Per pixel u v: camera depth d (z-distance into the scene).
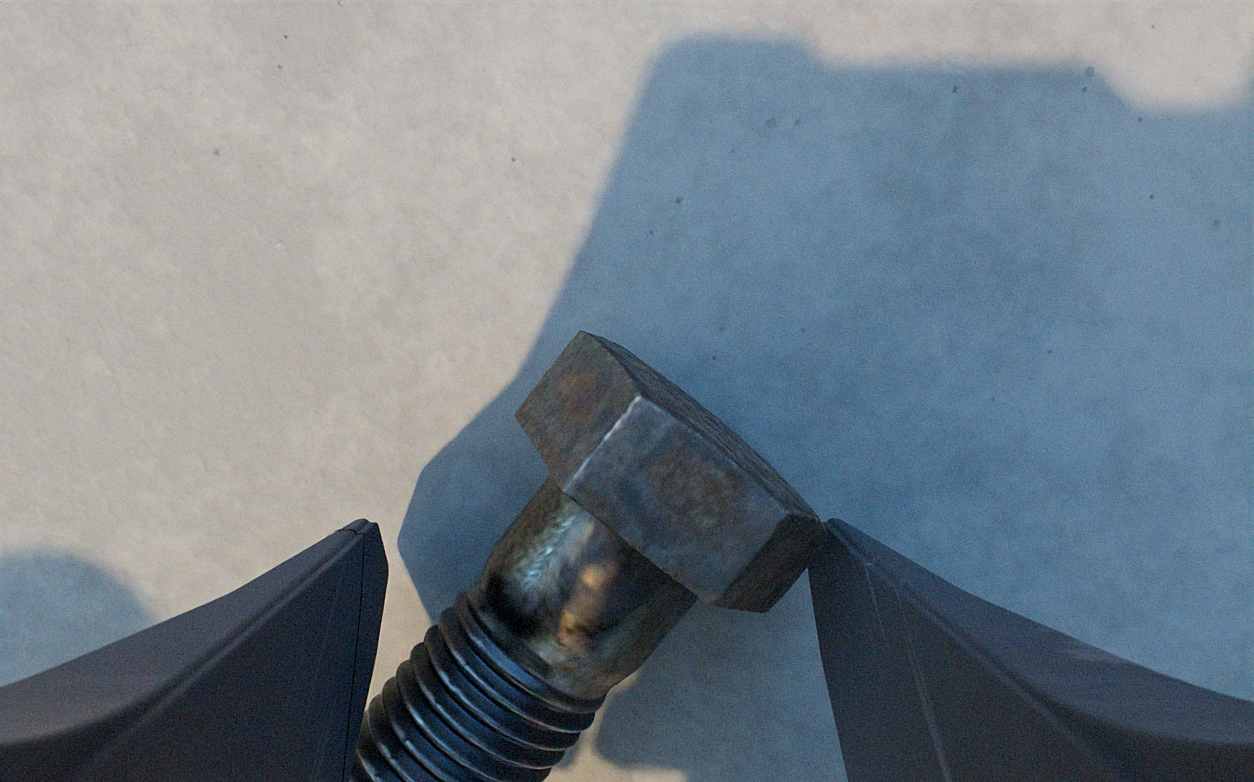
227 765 0.090
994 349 0.153
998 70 0.151
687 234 0.153
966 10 0.150
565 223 0.153
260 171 0.153
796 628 0.155
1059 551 0.154
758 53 0.151
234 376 0.154
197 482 0.155
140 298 0.154
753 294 0.153
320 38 0.152
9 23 0.152
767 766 0.157
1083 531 0.154
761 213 0.152
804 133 0.152
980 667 0.087
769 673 0.156
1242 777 0.055
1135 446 0.153
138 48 0.152
